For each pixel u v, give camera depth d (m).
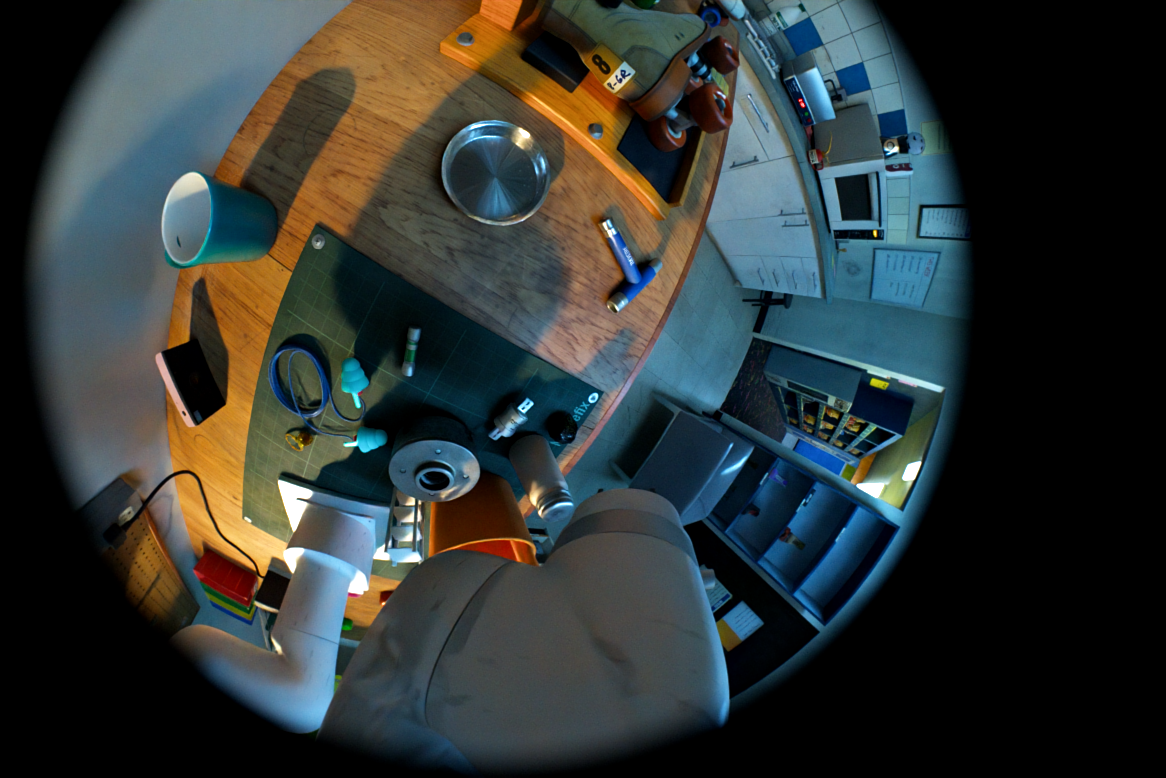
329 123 0.192
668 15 0.143
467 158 0.221
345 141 0.201
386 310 0.233
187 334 0.173
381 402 0.243
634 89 0.180
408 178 0.223
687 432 1.130
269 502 0.219
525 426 0.287
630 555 0.052
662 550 0.052
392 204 0.223
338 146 0.200
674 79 0.159
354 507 0.240
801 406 1.932
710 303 1.599
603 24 0.143
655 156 0.259
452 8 0.193
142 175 0.073
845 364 1.094
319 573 0.144
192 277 0.169
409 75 0.203
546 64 0.200
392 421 0.249
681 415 1.231
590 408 0.306
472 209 0.230
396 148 0.215
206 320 0.181
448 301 0.249
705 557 1.047
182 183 0.093
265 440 0.212
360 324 0.228
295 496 0.219
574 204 0.264
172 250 0.098
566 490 0.203
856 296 0.845
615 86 0.188
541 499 0.197
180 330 0.168
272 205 0.186
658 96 0.174
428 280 0.241
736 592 0.611
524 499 0.313
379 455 0.250
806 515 0.584
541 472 0.224
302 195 0.198
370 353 0.234
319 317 0.217
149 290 0.120
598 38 0.152
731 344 1.784
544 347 0.279
